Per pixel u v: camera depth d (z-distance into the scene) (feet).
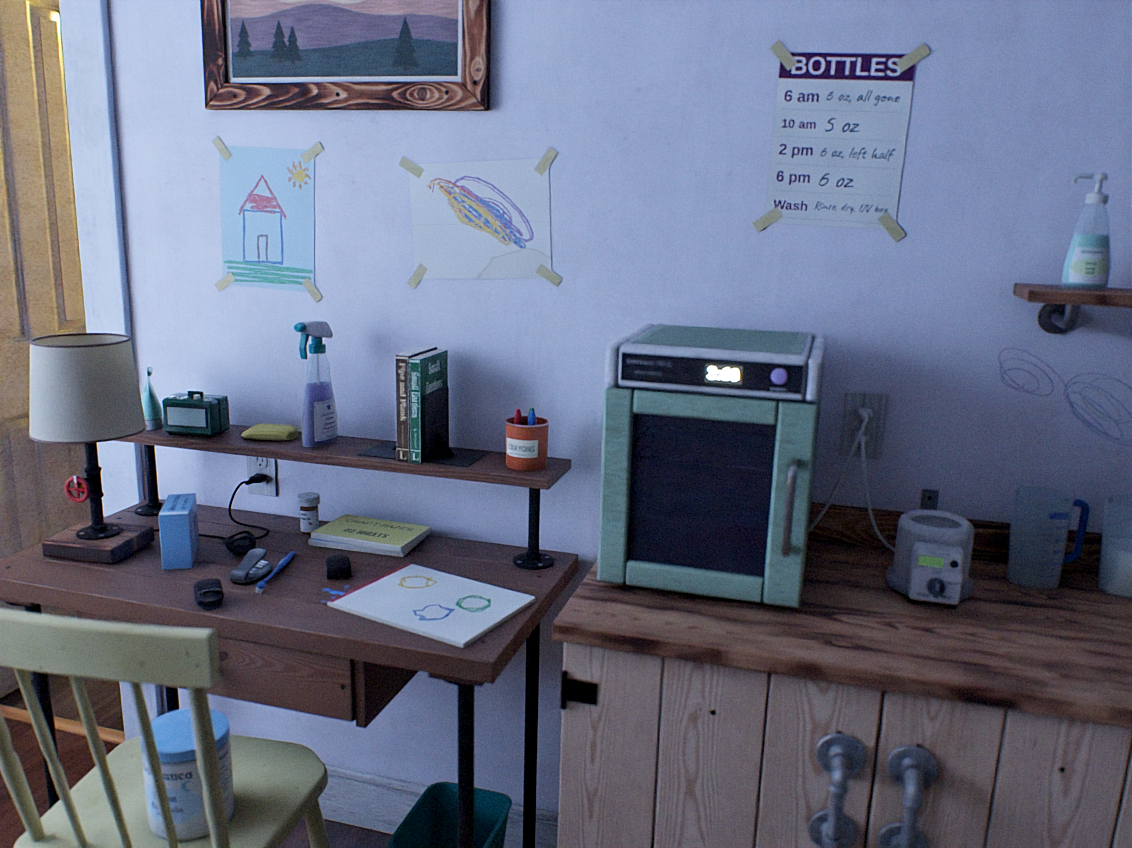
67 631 3.925
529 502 5.742
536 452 5.569
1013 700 3.876
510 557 5.918
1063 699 3.820
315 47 5.822
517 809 6.603
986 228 5.012
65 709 8.513
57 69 8.586
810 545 5.513
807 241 5.283
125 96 6.307
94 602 5.194
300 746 5.487
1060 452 5.148
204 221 6.342
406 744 6.806
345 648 4.782
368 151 5.903
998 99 4.863
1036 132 4.847
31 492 8.751
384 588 5.321
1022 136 4.869
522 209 5.701
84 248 6.606
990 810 4.108
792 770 4.296
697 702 4.356
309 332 5.821
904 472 5.407
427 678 6.631
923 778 4.035
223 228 6.308
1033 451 5.186
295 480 6.583
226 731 4.716
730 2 5.126
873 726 4.143
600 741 4.545
